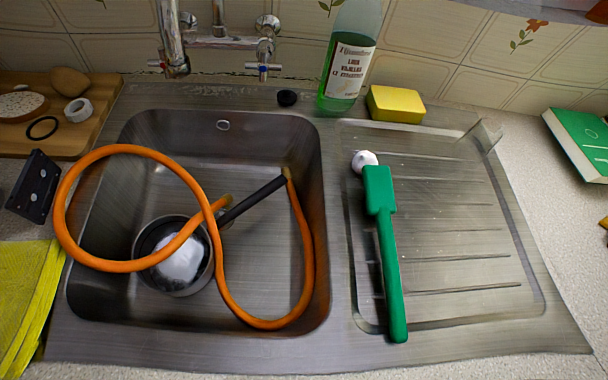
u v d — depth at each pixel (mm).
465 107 593
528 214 448
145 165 556
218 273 461
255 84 546
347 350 308
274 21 443
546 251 410
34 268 305
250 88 533
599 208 476
